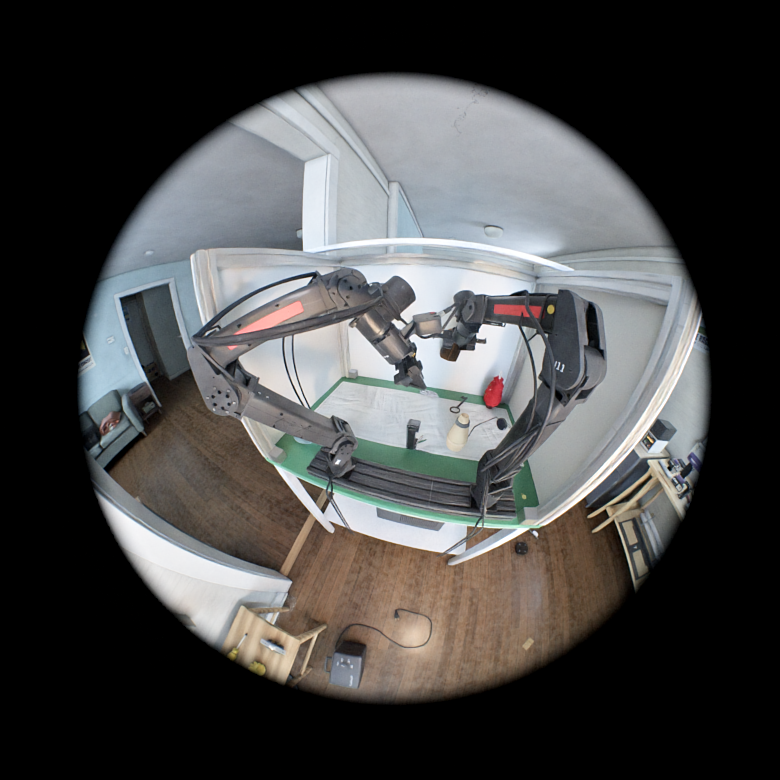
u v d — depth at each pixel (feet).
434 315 0.998
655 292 0.264
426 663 0.932
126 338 3.143
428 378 2.822
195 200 1.720
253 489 3.673
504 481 1.124
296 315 0.727
